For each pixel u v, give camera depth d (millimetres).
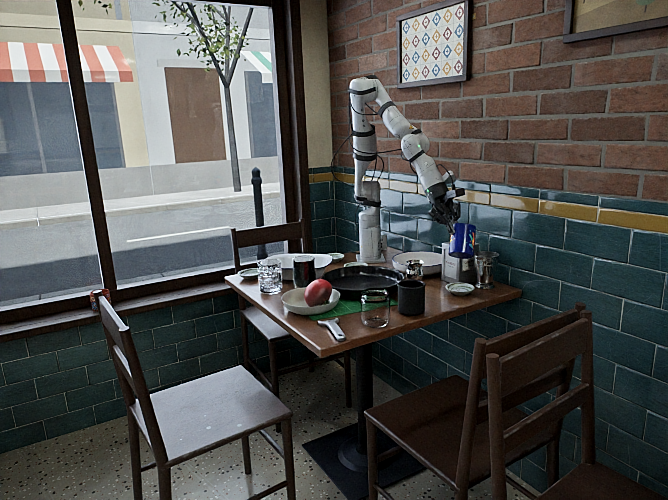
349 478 1889
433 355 2199
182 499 1832
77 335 2193
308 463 1999
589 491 1177
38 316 2173
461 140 1850
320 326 1463
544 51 1494
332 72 2542
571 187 1492
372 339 1403
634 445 1451
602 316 1472
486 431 1415
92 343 2233
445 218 1632
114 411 2344
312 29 2472
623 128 1333
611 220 1400
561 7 1428
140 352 2354
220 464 2013
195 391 1689
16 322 2114
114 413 2346
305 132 2563
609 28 1300
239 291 1839
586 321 1196
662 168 1264
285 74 2535
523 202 1649
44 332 2068
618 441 1493
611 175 1382
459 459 1188
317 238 2732
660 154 1262
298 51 2455
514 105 1620
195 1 2270
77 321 2125
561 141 1499
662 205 1278
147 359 2376
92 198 2194
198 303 2452
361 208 2511
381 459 1588
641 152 1301
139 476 1689
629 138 1324
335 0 2410
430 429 1434
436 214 1617
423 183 1664
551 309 1624
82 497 1862
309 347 1372
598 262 1454
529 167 1609
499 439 1028
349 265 2016
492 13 1633
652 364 1368
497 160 1715
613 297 1434
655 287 1326
